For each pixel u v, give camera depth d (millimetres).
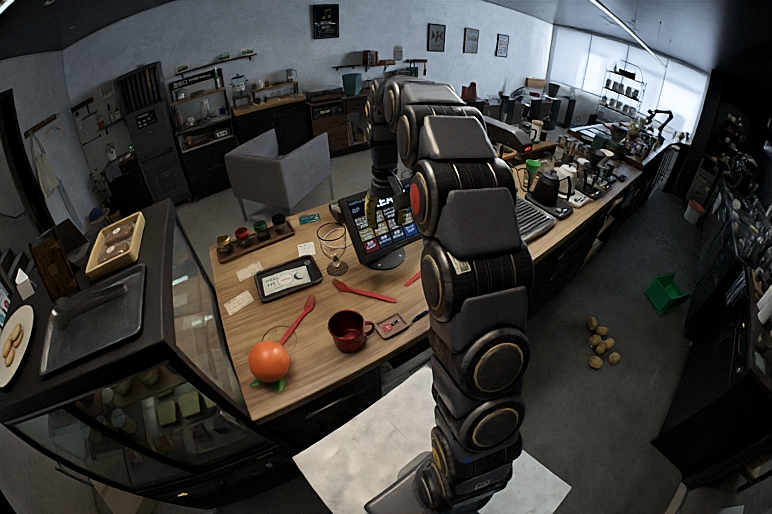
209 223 2568
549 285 1524
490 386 167
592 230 1553
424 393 615
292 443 787
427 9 3524
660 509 662
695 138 2983
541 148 1666
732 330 890
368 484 445
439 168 174
